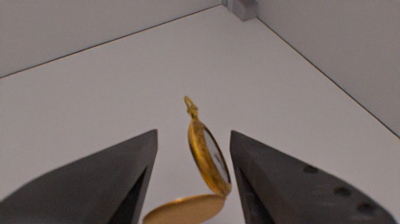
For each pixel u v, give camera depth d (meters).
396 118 0.398
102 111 0.428
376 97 0.411
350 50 0.418
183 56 0.495
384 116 0.412
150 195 0.356
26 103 0.436
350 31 0.408
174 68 0.479
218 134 0.406
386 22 0.363
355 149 0.393
